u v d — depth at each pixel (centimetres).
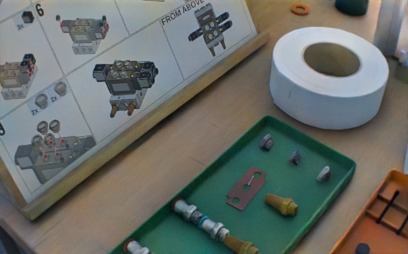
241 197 55.4
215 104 67.2
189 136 62.9
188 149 61.3
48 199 52.9
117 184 57.2
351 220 53.7
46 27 53.4
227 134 63.2
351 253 50.2
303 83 62.0
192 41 67.9
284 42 68.4
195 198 55.5
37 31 52.7
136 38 61.8
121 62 60.5
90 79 57.7
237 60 71.7
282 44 68.0
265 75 71.9
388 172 56.0
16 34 51.0
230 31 72.7
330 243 51.5
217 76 69.2
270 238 51.7
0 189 54.6
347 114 62.2
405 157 60.3
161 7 64.1
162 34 64.5
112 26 59.3
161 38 64.4
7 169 51.1
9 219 53.0
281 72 63.5
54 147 54.9
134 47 61.7
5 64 50.3
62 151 55.6
